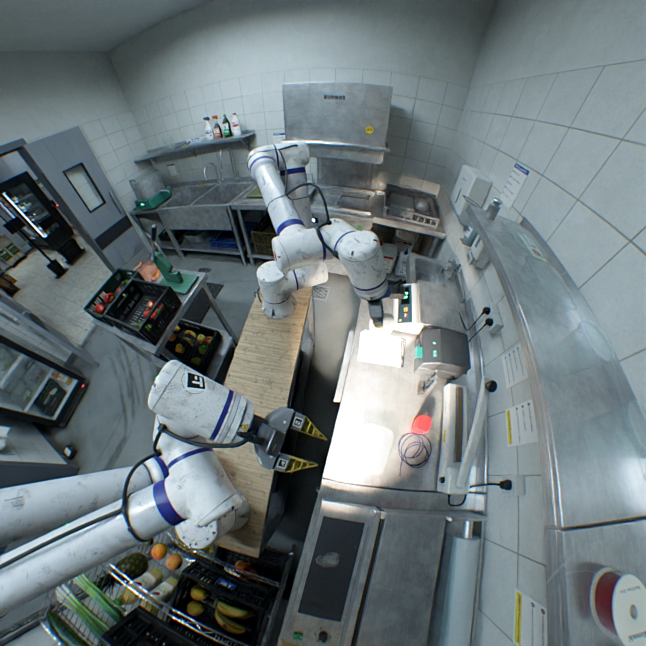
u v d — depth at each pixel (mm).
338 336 2050
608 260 303
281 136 1811
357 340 998
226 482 298
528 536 317
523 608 215
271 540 1040
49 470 828
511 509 416
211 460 313
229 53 1111
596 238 335
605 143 263
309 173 2142
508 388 657
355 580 401
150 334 889
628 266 252
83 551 132
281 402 961
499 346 782
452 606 289
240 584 540
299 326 1205
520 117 584
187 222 2148
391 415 798
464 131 1216
